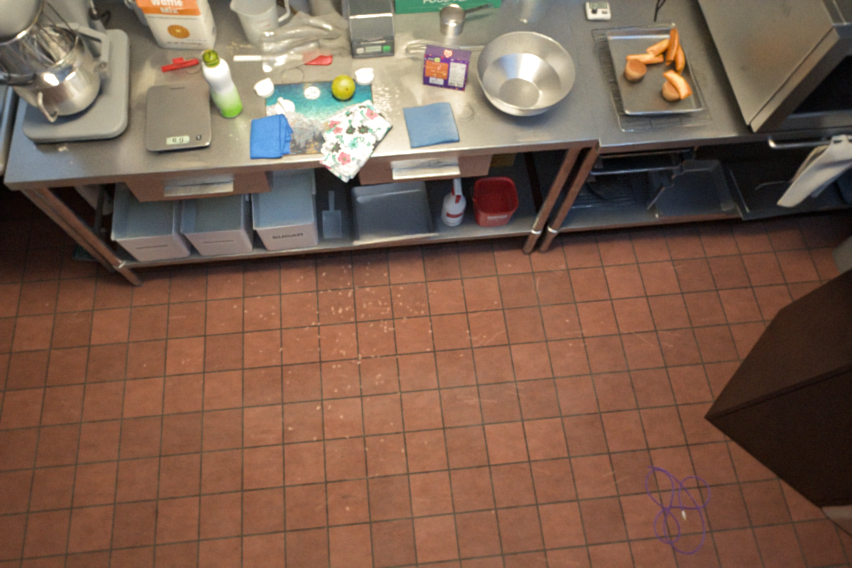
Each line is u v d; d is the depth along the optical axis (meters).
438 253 2.606
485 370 2.405
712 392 2.382
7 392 2.345
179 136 1.714
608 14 1.989
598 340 2.460
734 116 1.854
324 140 1.749
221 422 2.311
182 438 2.285
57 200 1.877
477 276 2.565
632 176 2.515
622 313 2.508
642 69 1.851
